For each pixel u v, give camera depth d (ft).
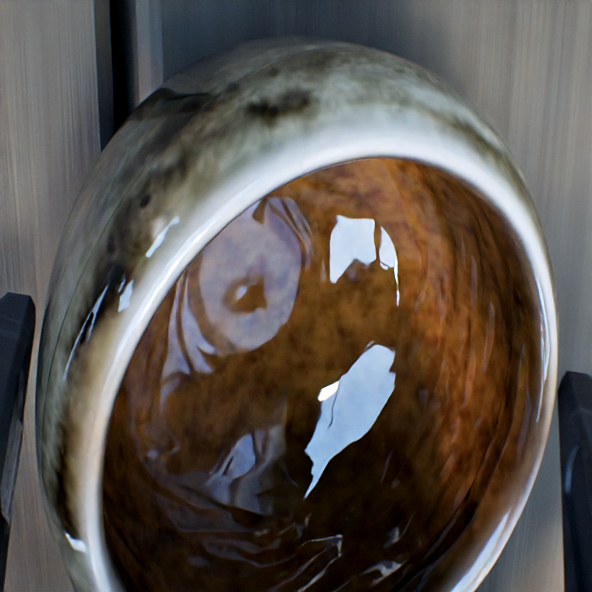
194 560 0.556
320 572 0.573
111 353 0.422
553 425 0.755
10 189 0.557
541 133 0.666
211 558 0.563
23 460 0.614
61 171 0.564
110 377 0.423
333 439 0.599
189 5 0.558
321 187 0.559
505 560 0.785
